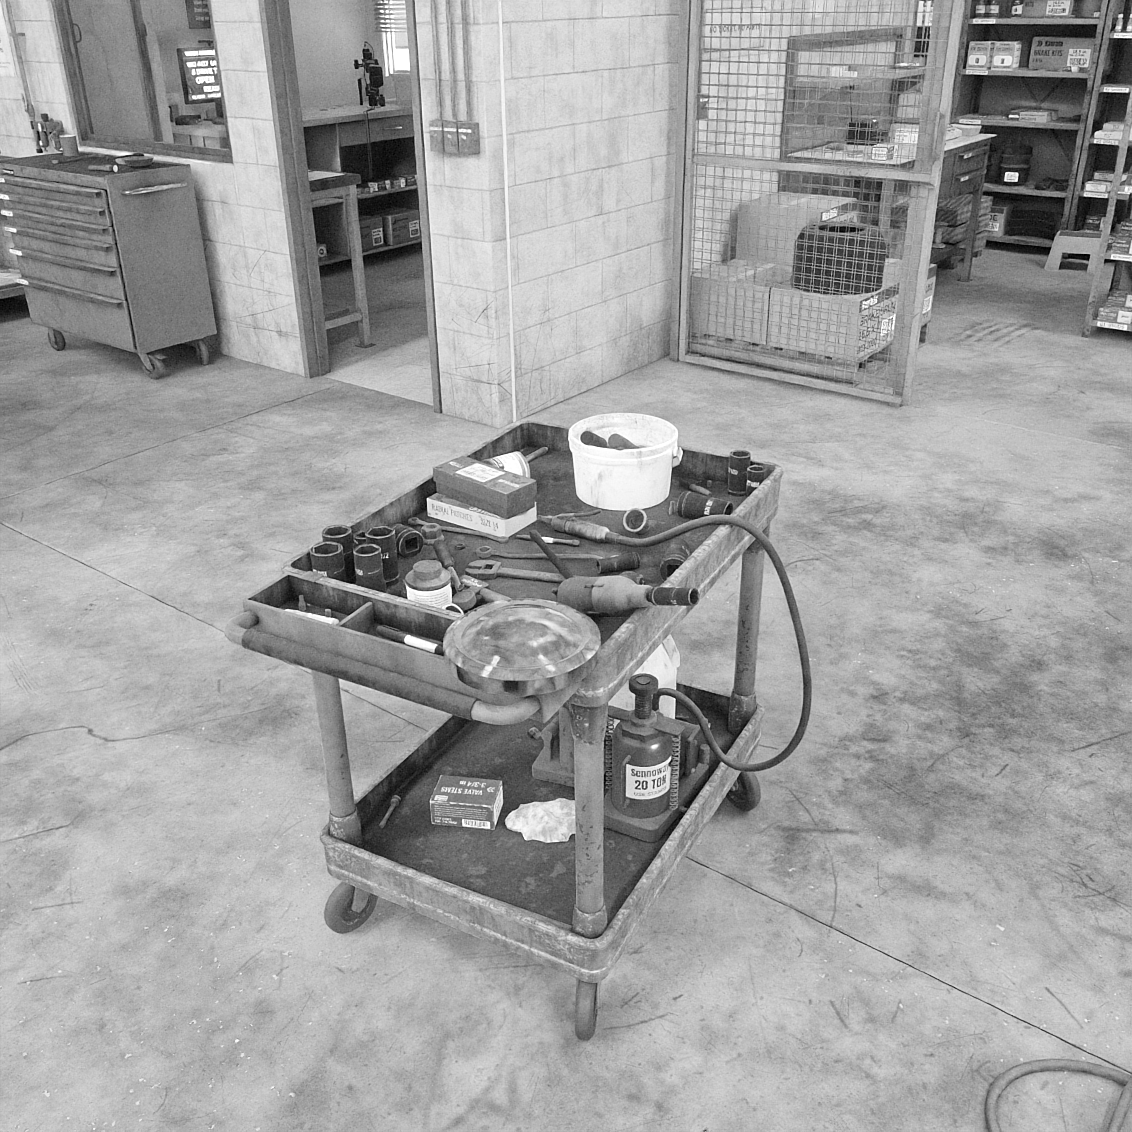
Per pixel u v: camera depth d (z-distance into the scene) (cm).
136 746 293.3
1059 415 507.1
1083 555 383.3
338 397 543.6
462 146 448.7
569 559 212.0
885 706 304.9
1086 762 281.8
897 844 255.9
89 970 226.1
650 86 521.1
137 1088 201.6
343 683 318.7
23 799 274.6
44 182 551.0
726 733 262.7
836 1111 195.5
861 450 472.4
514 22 440.6
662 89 529.0
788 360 549.3
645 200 542.5
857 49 672.0
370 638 174.5
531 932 203.7
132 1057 207.5
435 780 248.5
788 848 255.2
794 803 269.2
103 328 567.7
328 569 193.8
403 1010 216.2
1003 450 470.2
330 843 222.1
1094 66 736.7
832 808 267.4
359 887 224.0
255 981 223.0
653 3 506.1
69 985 222.8
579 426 239.3
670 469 233.8
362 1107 197.5
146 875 250.3
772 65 600.8
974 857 251.8
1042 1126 192.4
